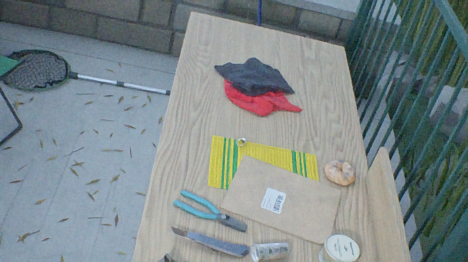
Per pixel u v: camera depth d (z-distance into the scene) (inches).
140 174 102.26
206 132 63.52
